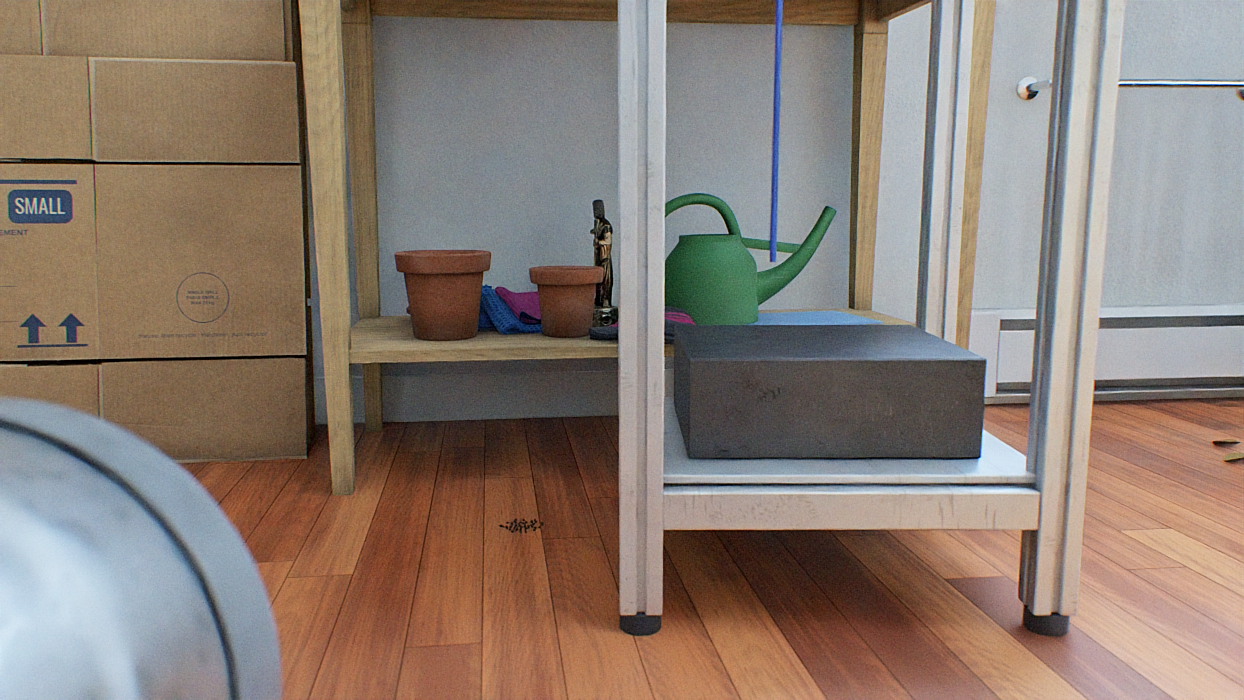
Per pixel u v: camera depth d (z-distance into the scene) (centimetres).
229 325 154.5
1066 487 91.5
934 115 121.6
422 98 173.6
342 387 134.9
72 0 152.5
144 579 34.7
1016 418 183.8
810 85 181.9
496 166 177.1
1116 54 84.9
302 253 155.8
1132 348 191.4
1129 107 190.4
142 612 33.7
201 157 153.8
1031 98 187.1
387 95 172.8
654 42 84.7
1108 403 196.9
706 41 178.3
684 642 92.0
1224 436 170.2
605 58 176.5
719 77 179.6
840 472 93.8
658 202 86.8
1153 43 188.9
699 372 96.8
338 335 133.6
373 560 112.8
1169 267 196.7
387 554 114.7
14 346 150.7
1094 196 86.8
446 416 182.3
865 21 172.8
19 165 150.6
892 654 89.7
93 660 30.9
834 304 189.2
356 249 168.5
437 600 101.7
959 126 121.5
